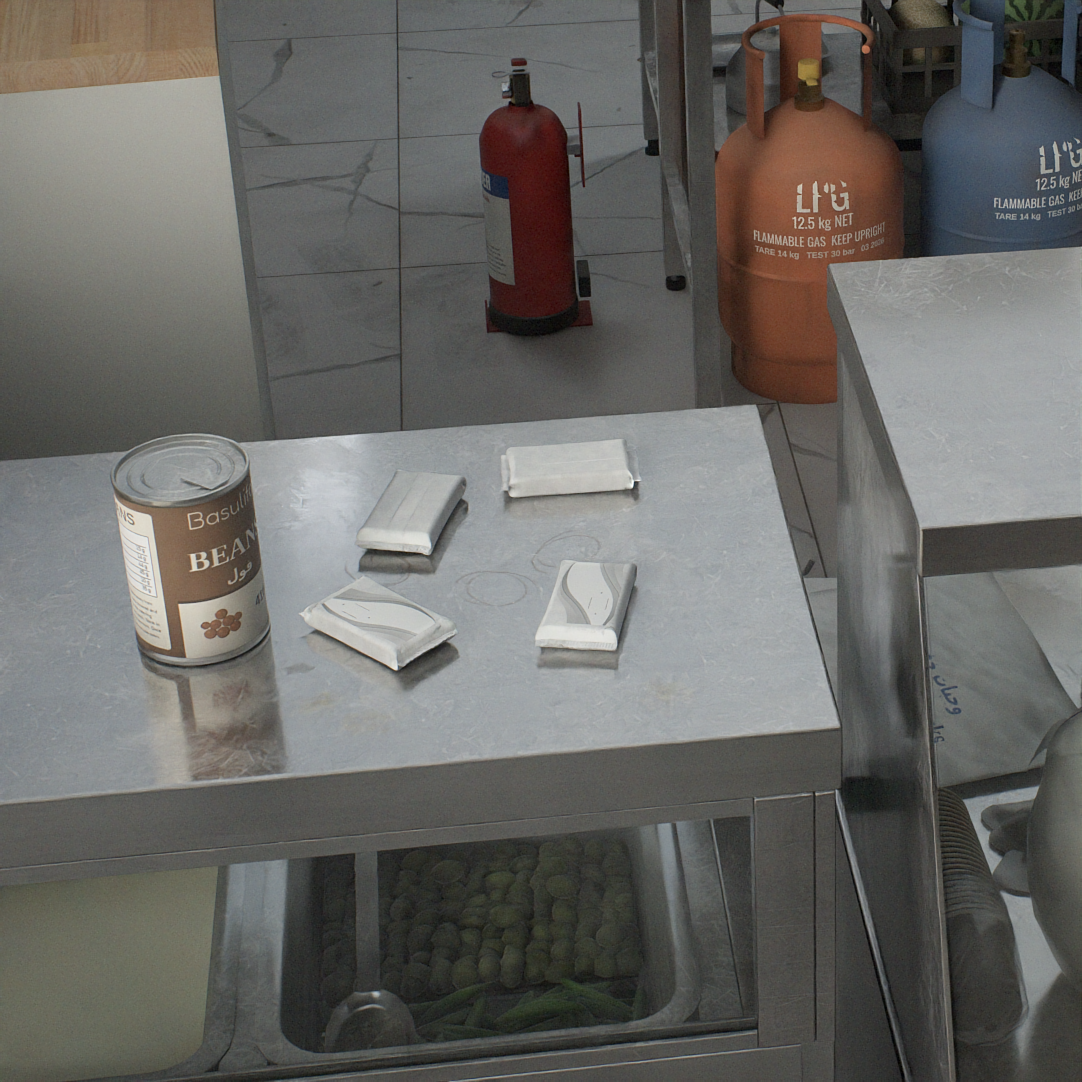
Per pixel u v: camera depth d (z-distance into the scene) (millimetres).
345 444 1673
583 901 1737
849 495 1707
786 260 3999
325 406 4140
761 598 1511
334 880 1757
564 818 1403
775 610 1500
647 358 4283
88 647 1468
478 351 4307
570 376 4228
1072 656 2049
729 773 1404
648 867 1680
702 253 3883
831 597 2111
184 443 1460
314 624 1478
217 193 3088
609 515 1594
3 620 1493
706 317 3936
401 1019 1608
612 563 1517
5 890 1719
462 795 1384
